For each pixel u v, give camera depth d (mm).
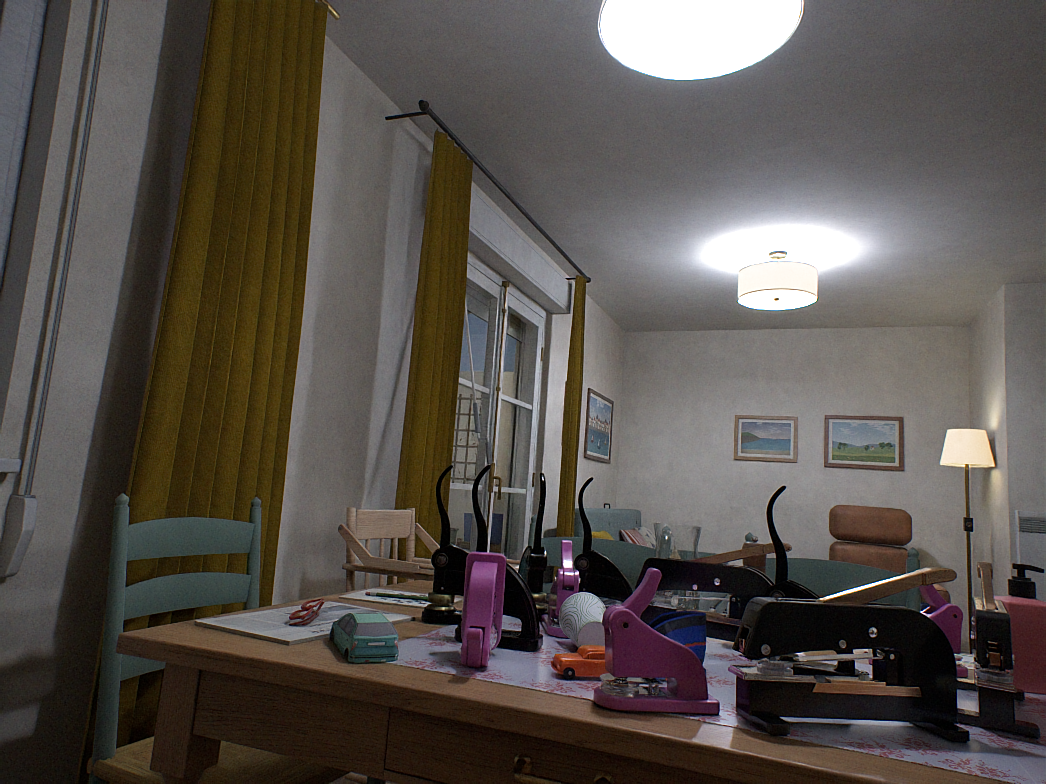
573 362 4575
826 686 804
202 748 1032
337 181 2617
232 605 1916
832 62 2502
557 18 2367
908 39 2364
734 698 902
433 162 2885
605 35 1376
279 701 971
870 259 4362
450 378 2966
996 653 860
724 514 6096
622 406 6568
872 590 841
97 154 1754
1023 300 4598
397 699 854
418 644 1069
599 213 3939
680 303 5592
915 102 2710
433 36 2508
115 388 1802
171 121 1949
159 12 1915
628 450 6484
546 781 777
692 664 836
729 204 3707
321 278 2538
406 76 2762
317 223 2515
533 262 4089
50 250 1650
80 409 1720
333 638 1075
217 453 1903
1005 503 4524
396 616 1252
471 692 842
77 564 1721
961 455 4741
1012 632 1091
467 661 943
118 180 1805
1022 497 4438
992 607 943
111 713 1363
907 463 5661
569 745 818
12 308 1608
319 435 2540
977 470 5280
